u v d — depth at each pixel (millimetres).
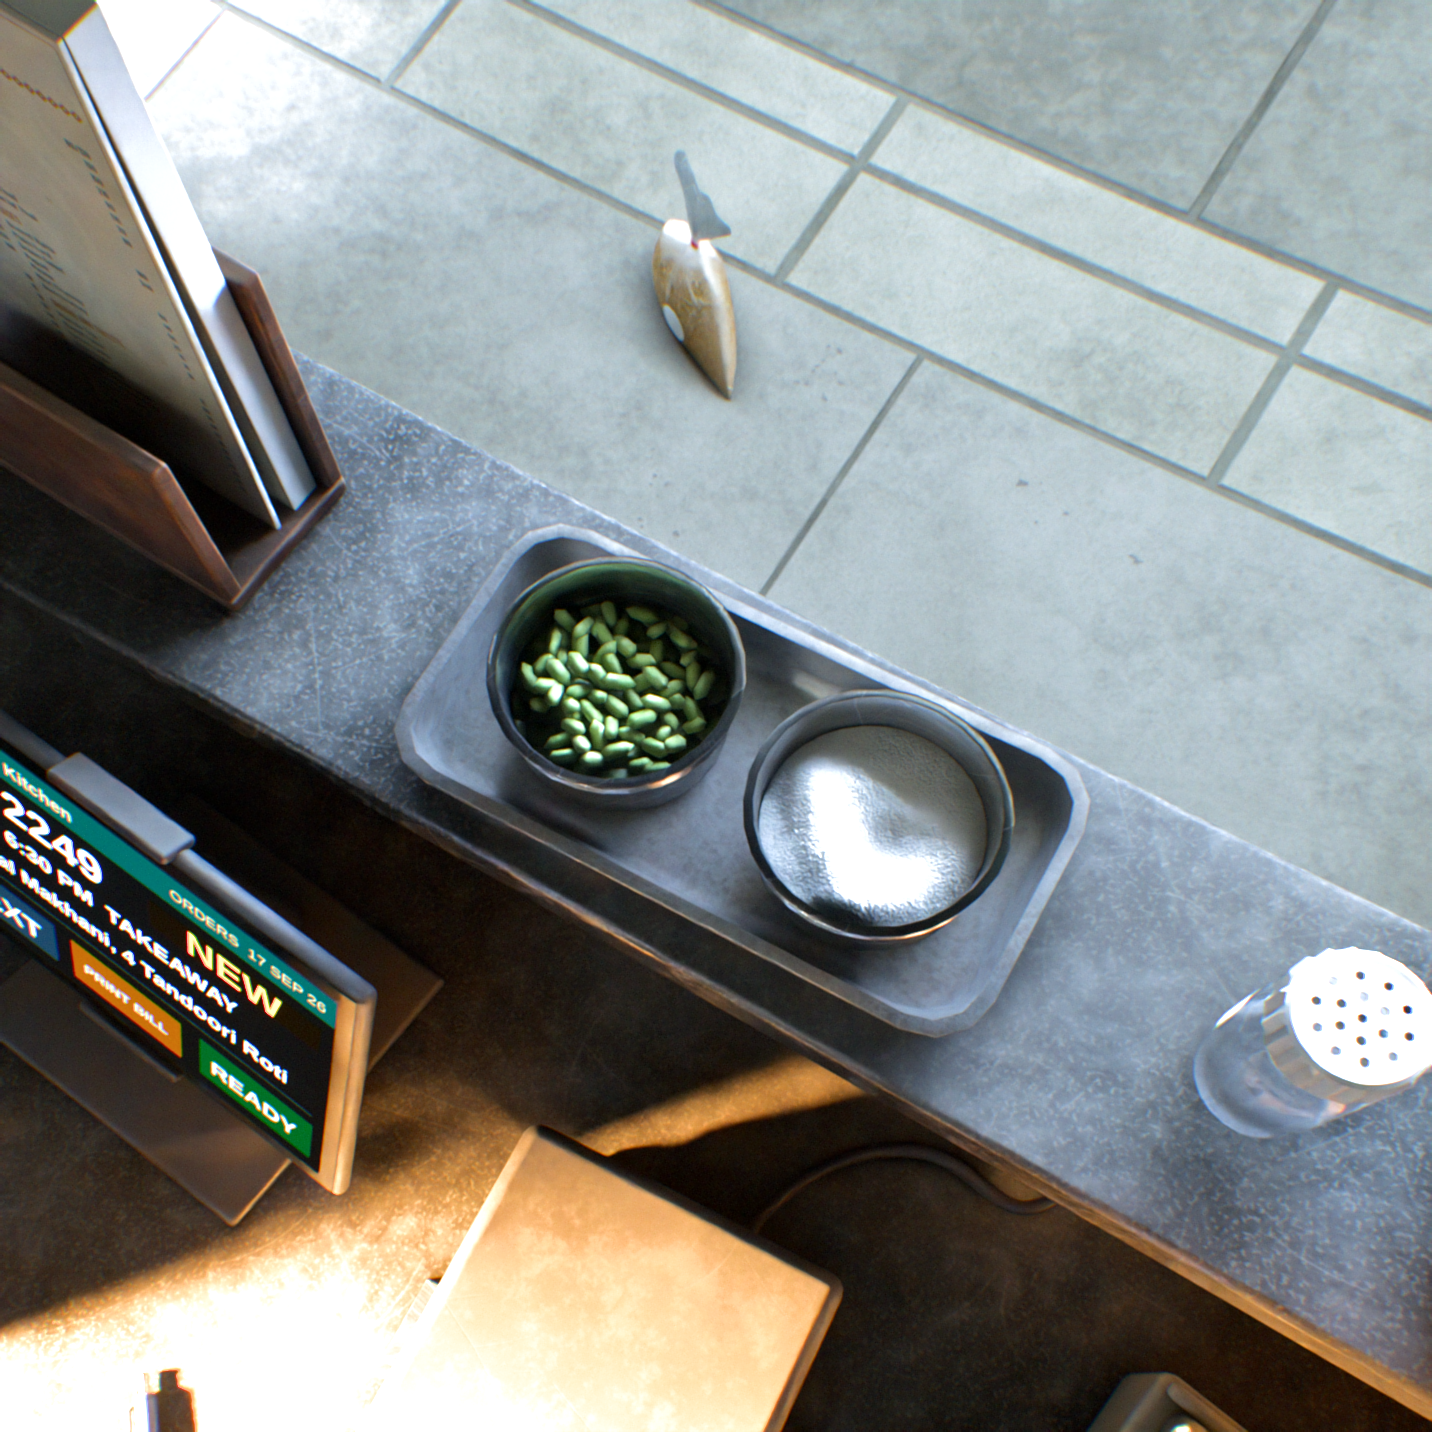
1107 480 1900
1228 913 543
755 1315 572
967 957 537
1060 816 543
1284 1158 515
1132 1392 641
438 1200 711
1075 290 1992
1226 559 1860
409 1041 737
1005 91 2098
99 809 570
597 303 2000
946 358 1964
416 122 2098
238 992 602
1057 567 1861
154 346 515
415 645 584
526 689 546
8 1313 699
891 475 1908
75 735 793
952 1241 702
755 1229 686
